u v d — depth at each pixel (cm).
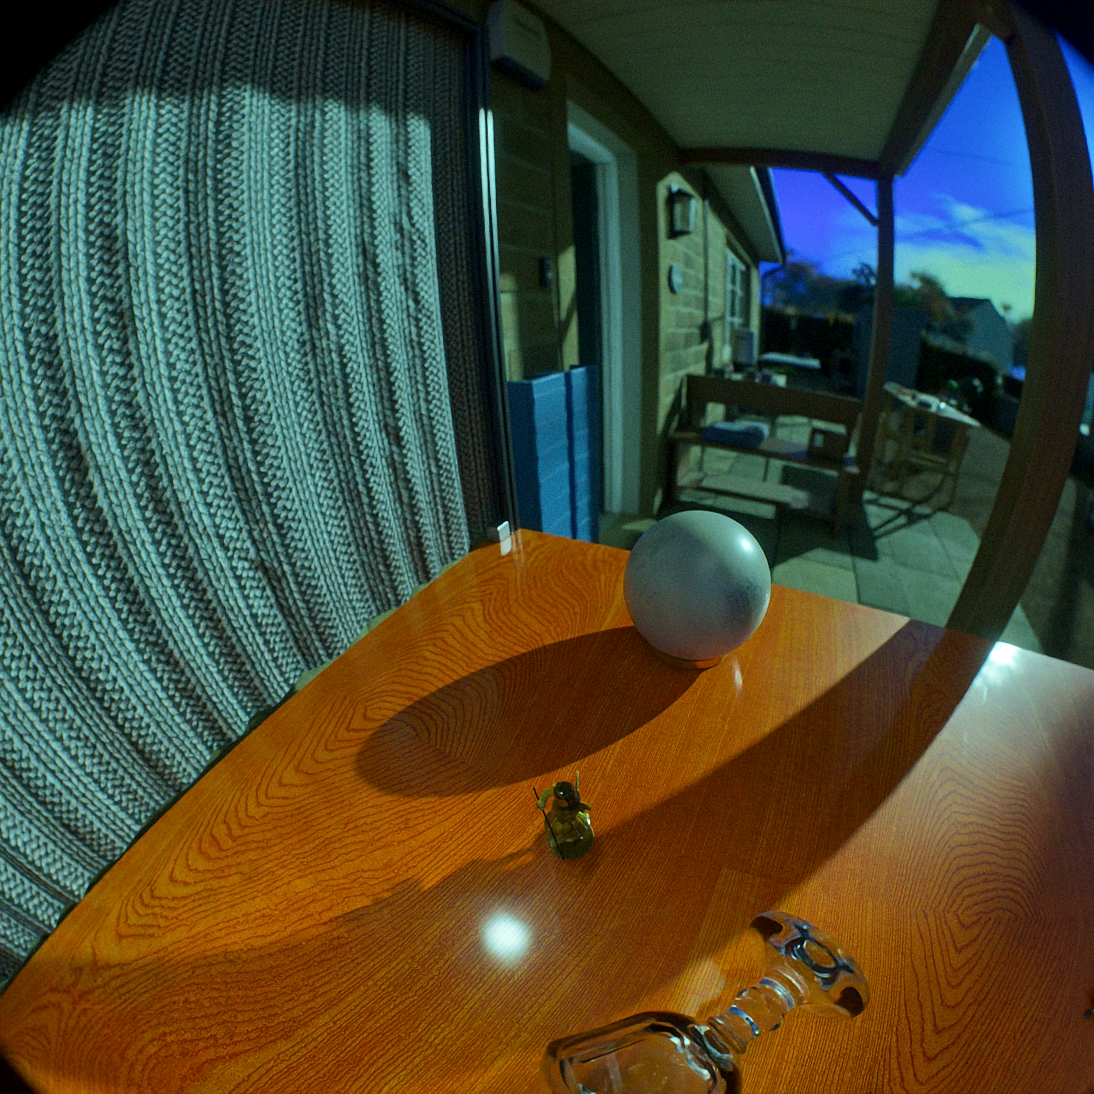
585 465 136.1
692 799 34.0
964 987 14.1
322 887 26.7
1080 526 264.6
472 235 49.1
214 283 25.1
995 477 369.5
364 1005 19.1
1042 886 17.4
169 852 25.7
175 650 31.2
